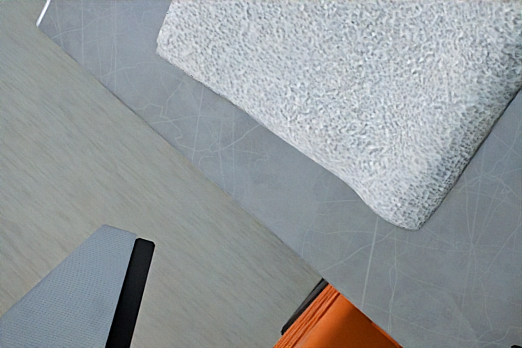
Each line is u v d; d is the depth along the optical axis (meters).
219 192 1.434
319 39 0.528
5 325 0.091
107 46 0.600
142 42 0.587
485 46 0.477
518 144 0.511
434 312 0.583
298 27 0.530
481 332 0.575
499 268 0.550
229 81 0.565
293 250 0.609
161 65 0.589
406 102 0.517
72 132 1.379
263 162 0.588
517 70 0.480
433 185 0.531
